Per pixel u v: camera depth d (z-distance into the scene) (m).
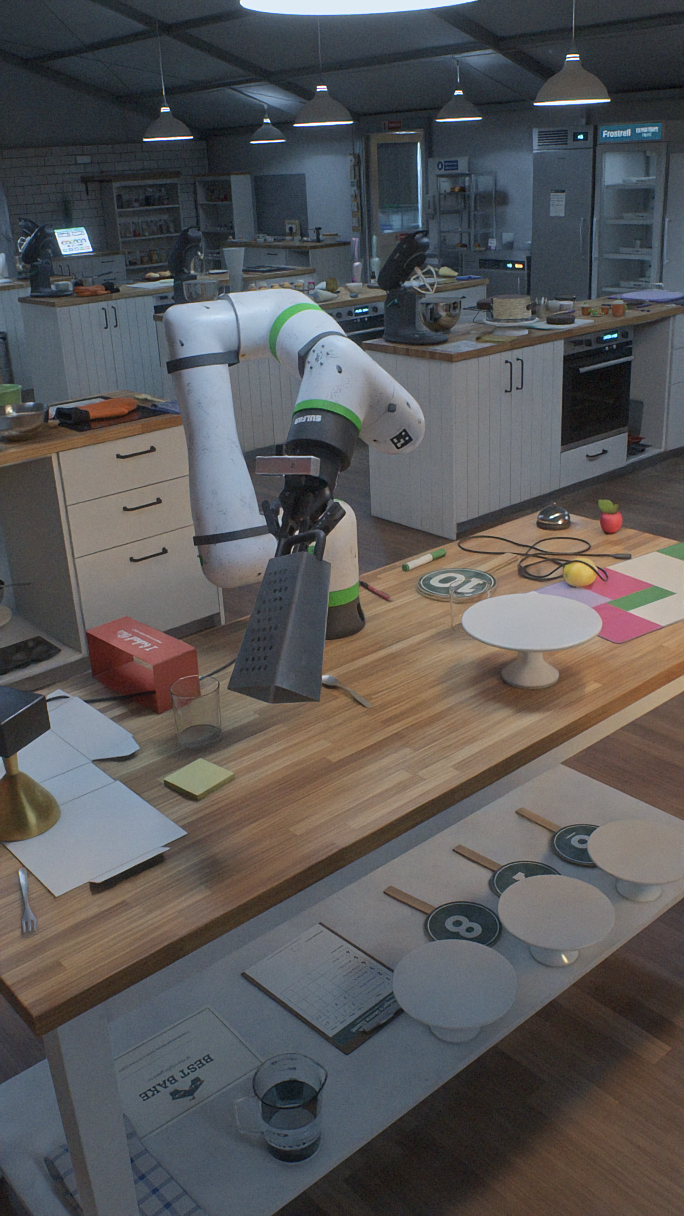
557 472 5.718
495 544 2.536
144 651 1.845
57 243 12.108
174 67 11.014
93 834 1.505
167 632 4.339
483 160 10.367
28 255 8.076
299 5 1.696
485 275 9.733
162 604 4.211
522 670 1.865
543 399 5.482
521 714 1.769
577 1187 1.973
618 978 2.472
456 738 1.707
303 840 1.471
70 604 4.007
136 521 4.033
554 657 1.960
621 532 2.572
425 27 8.510
